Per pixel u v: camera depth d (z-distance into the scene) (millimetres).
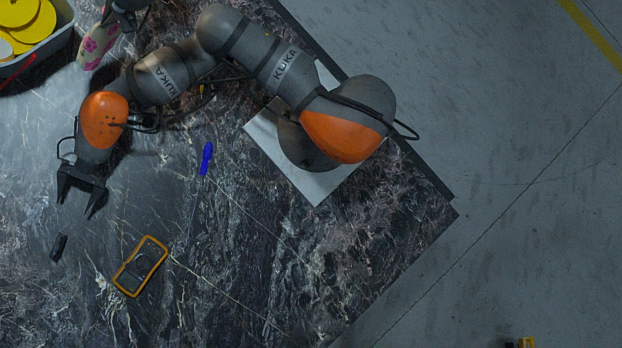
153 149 2266
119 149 2265
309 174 2244
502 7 3161
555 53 3130
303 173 2244
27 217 2226
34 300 2184
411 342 2912
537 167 3042
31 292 2188
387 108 1840
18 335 2166
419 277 2957
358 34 3128
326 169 2222
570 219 3005
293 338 2176
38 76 2299
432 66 3110
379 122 1831
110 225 2226
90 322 2176
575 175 3038
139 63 2043
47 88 2293
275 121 2270
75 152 2094
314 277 2207
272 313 2188
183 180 2252
